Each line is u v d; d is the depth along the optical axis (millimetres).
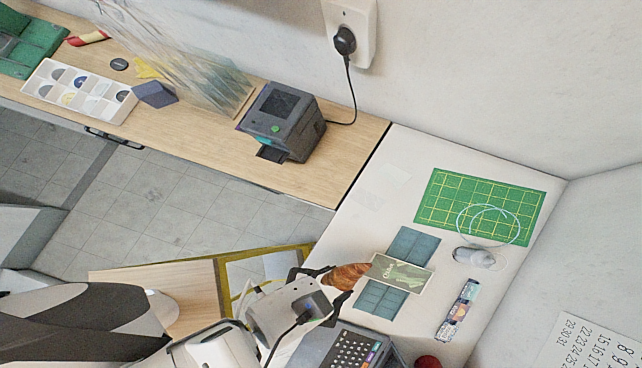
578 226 388
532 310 376
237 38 384
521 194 467
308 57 371
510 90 300
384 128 477
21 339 110
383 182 469
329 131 476
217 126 475
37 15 488
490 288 456
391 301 447
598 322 279
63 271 1331
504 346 386
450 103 365
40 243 1313
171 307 446
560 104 295
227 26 363
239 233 1354
